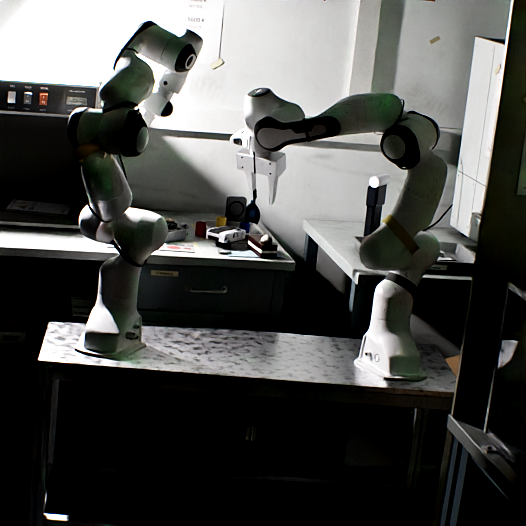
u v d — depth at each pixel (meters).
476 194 4.421
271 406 4.792
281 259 4.001
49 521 3.577
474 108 4.477
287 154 4.568
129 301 3.613
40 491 3.551
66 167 4.362
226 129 4.477
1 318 4.022
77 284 4.483
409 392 3.554
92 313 3.617
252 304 4.010
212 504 4.115
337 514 4.139
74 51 4.330
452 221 4.630
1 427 4.068
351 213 4.671
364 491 4.044
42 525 3.577
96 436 4.141
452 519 2.828
